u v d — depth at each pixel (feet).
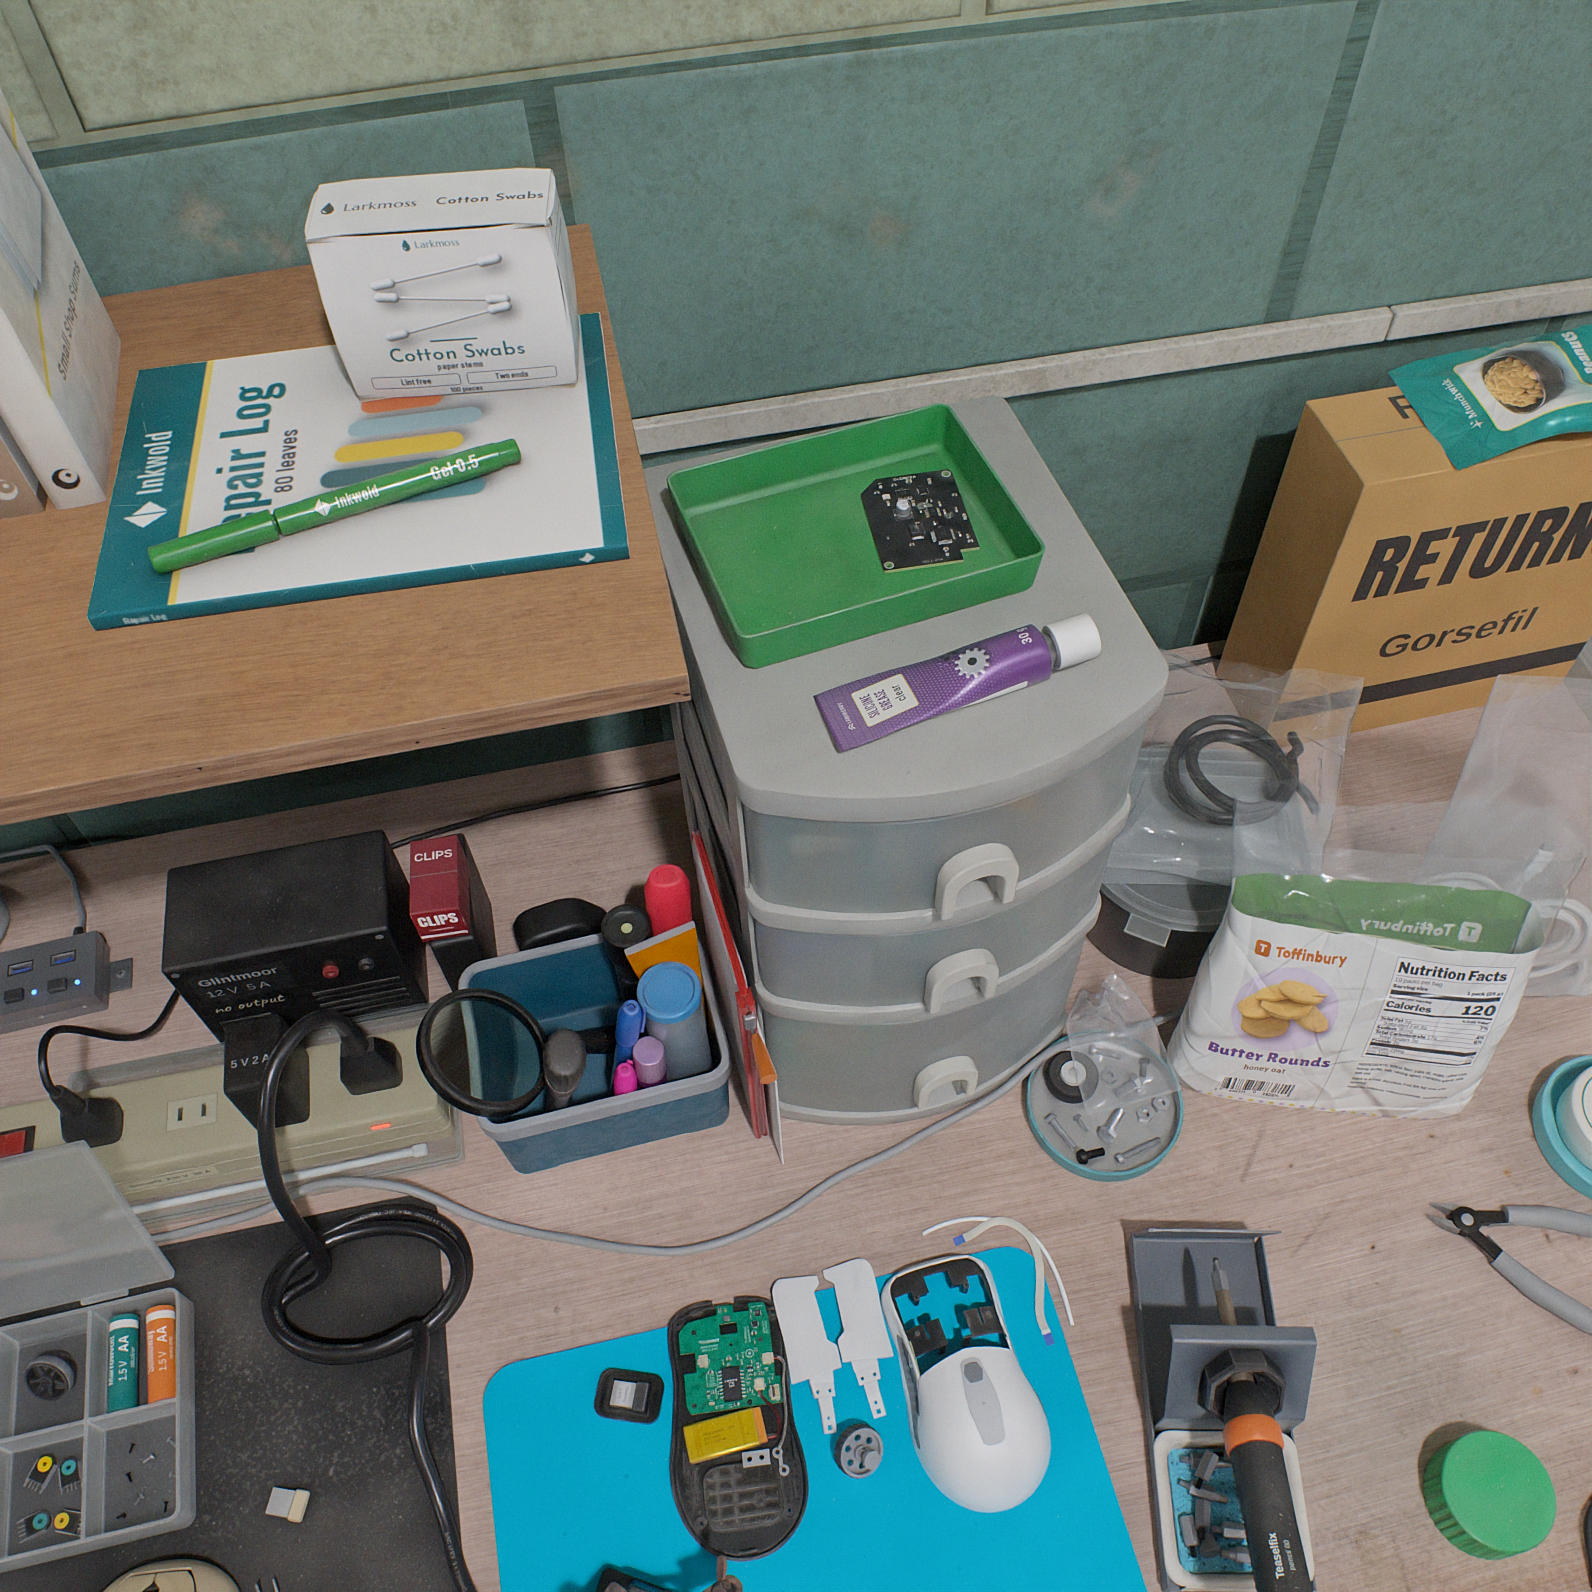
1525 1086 2.585
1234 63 2.174
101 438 1.824
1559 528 2.661
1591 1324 2.289
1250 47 2.157
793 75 2.041
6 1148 2.370
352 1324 2.365
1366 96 2.268
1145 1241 2.424
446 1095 2.297
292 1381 2.310
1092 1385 2.291
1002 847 1.862
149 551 1.647
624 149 2.076
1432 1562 2.118
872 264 2.331
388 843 2.621
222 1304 2.388
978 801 1.756
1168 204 2.360
